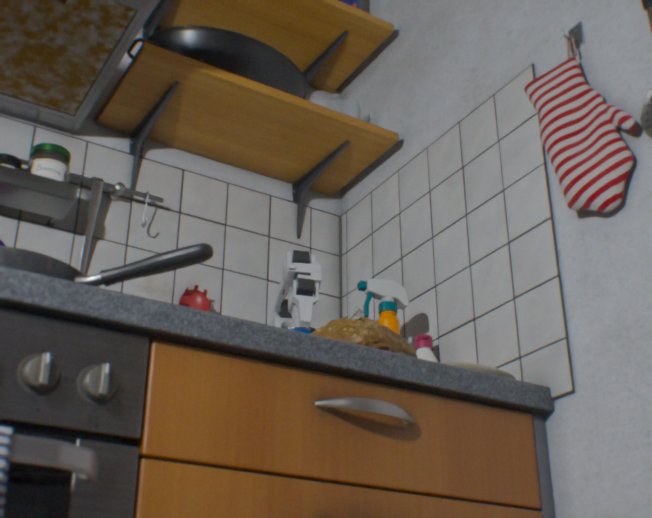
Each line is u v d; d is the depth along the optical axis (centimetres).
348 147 191.1
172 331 107.2
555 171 140.4
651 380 121.6
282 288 165.2
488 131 165.9
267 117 181.4
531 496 129.2
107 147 182.3
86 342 102.8
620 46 141.7
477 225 162.0
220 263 185.7
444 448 124.2
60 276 110.2
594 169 134.4
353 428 117.6
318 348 117.2
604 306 132.0
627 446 122.5
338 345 119.1
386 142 189.5
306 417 114.5
